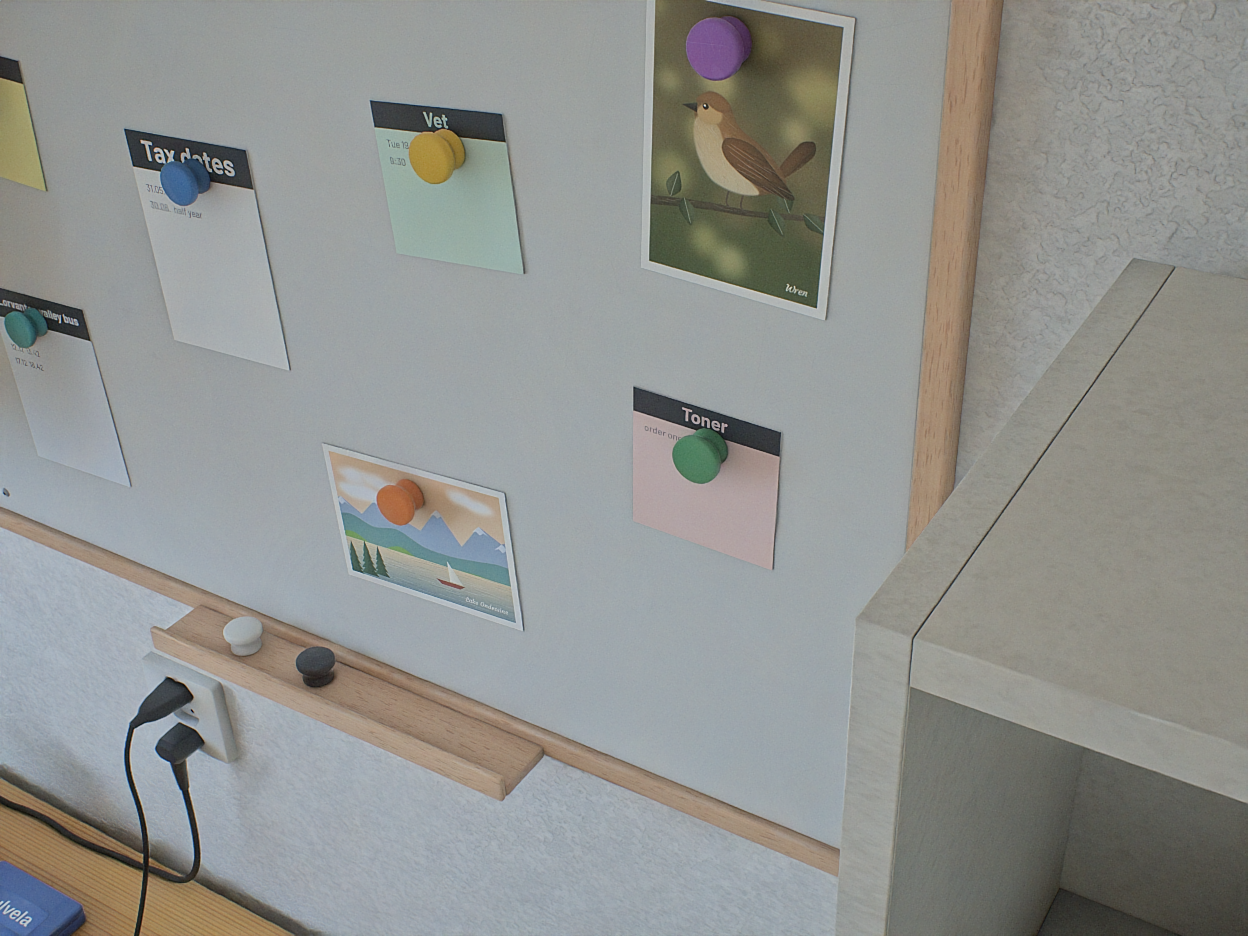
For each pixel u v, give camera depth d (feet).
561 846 3.571
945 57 2.106
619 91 2.421
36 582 4.328
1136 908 2.548
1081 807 2.507
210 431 3.457
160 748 4.129
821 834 3.007
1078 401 1.747
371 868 4.091
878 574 2.612
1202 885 2.451
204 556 3.720
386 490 3.111
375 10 2.609
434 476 3.108
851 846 1.569
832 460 2.547
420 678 3.486
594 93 2.449
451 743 3.336
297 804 4.139
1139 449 1.654
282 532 3.496
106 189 3.238
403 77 2.647
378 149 2.755
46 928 4.322
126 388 3.554
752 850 3.206
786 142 2.299
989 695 1.375
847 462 2.532
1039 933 2.529
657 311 2.595
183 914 4.435
